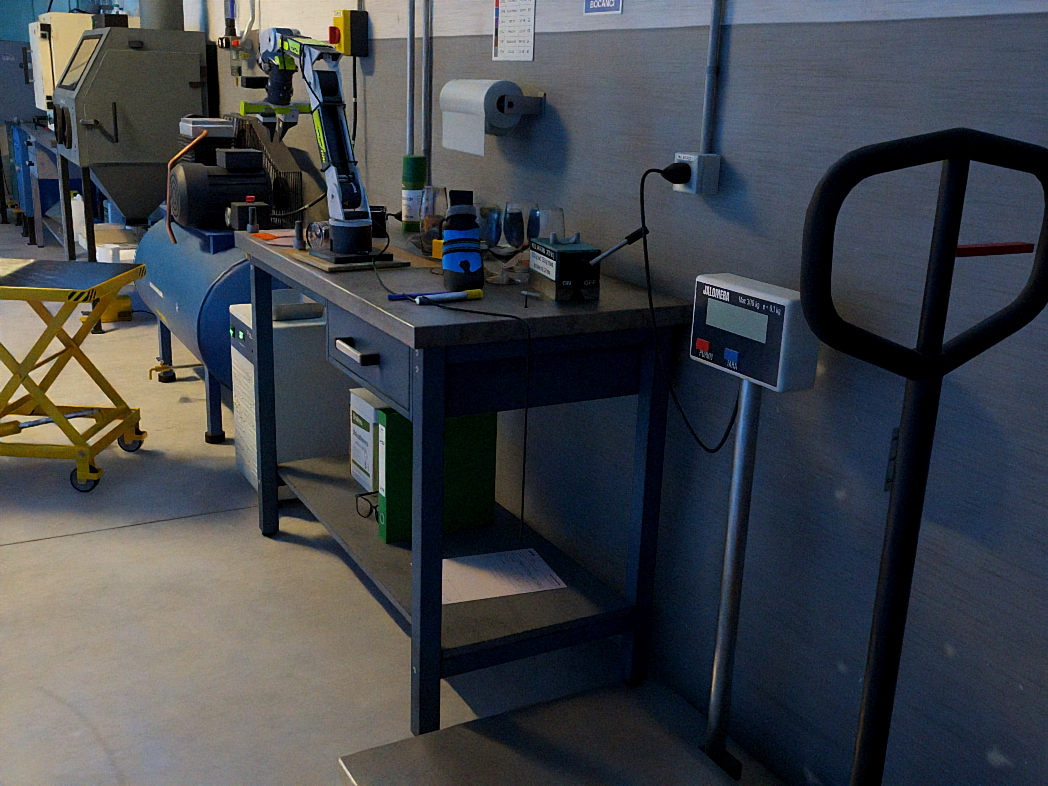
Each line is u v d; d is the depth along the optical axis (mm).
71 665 2344
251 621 2558
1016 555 1530
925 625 1690
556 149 2516
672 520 2262
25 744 2068
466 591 2308
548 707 2079
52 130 6675
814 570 1898
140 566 2819
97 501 3227
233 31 4625
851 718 1856
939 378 1075
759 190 1919
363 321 2122
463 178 2965
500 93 2526
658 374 2138
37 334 5175
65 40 5772
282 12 4221
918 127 1601
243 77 2635
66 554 2872
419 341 1833
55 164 7038
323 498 2785
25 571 2768
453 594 2292
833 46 1731
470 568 2417
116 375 4542
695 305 1840
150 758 2040
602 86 2321
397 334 1890
